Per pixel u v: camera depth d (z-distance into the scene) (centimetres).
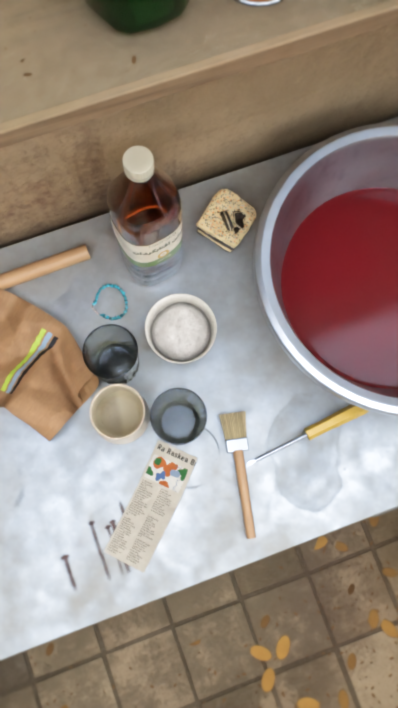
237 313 99.9
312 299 97.0
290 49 51.8
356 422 96.3
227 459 95.0
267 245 87.7
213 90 83.0
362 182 99.7
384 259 98.5
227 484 94.2
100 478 94.2
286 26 51.1
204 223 98.8
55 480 94.0
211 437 95.6
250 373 97.8
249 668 166.3
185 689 165.4
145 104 80.6
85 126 80.5
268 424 96.1
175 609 169.2
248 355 98.4
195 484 94.1
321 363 89.3
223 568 91.6
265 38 50.8
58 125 50.4
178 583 91.1
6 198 90.0
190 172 102.3
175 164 98.1
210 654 167.0
